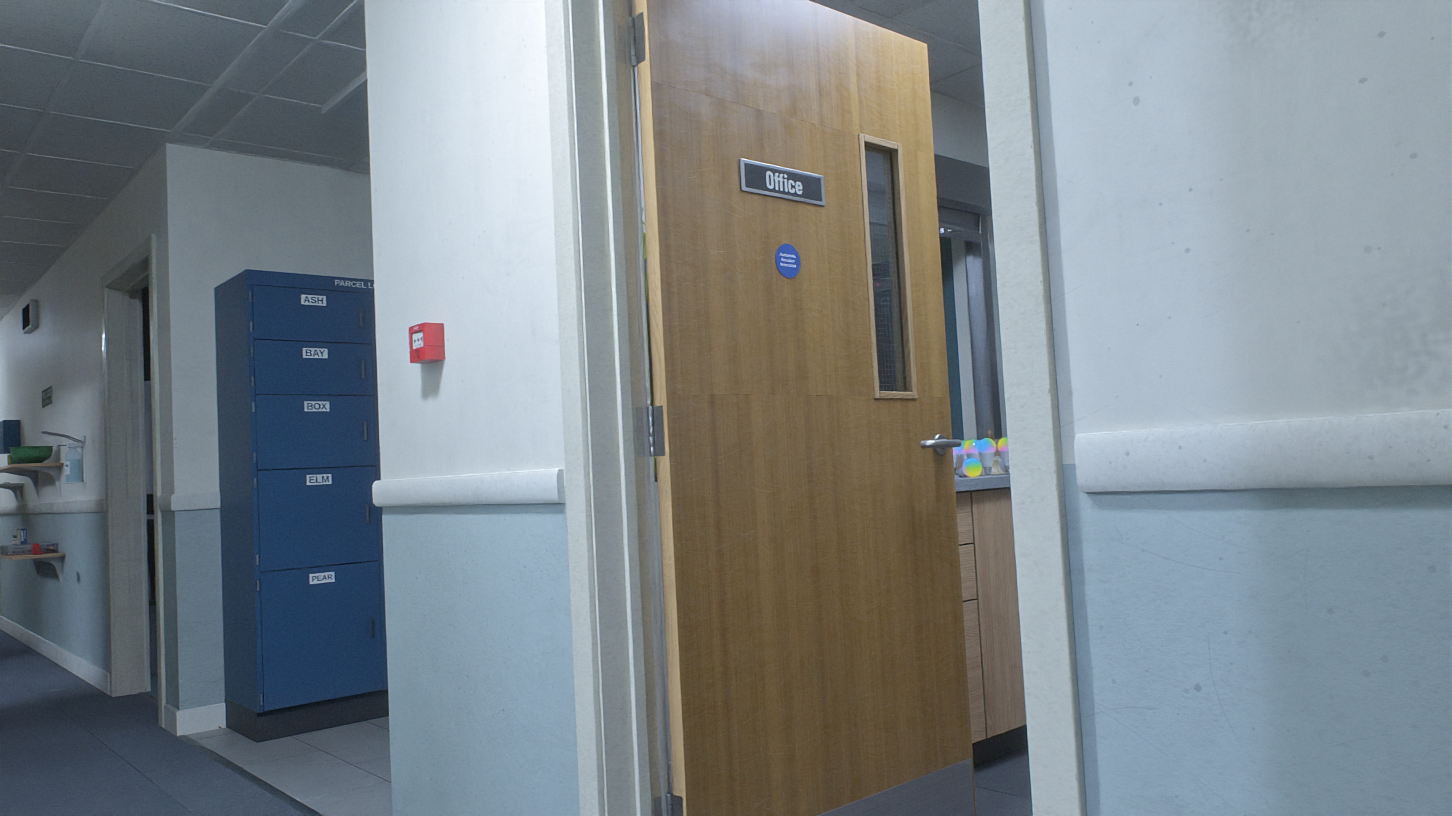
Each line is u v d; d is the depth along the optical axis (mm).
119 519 5213
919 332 2587
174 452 4296
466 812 2361
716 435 2121
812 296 2341
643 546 2043
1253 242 1064
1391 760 972
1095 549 1196
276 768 3640
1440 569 942
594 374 1997
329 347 4300
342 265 4823
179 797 3349
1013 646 3286
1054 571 1219
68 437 6090
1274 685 1050
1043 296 1230
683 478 2055
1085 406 1205
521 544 2172
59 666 6202
